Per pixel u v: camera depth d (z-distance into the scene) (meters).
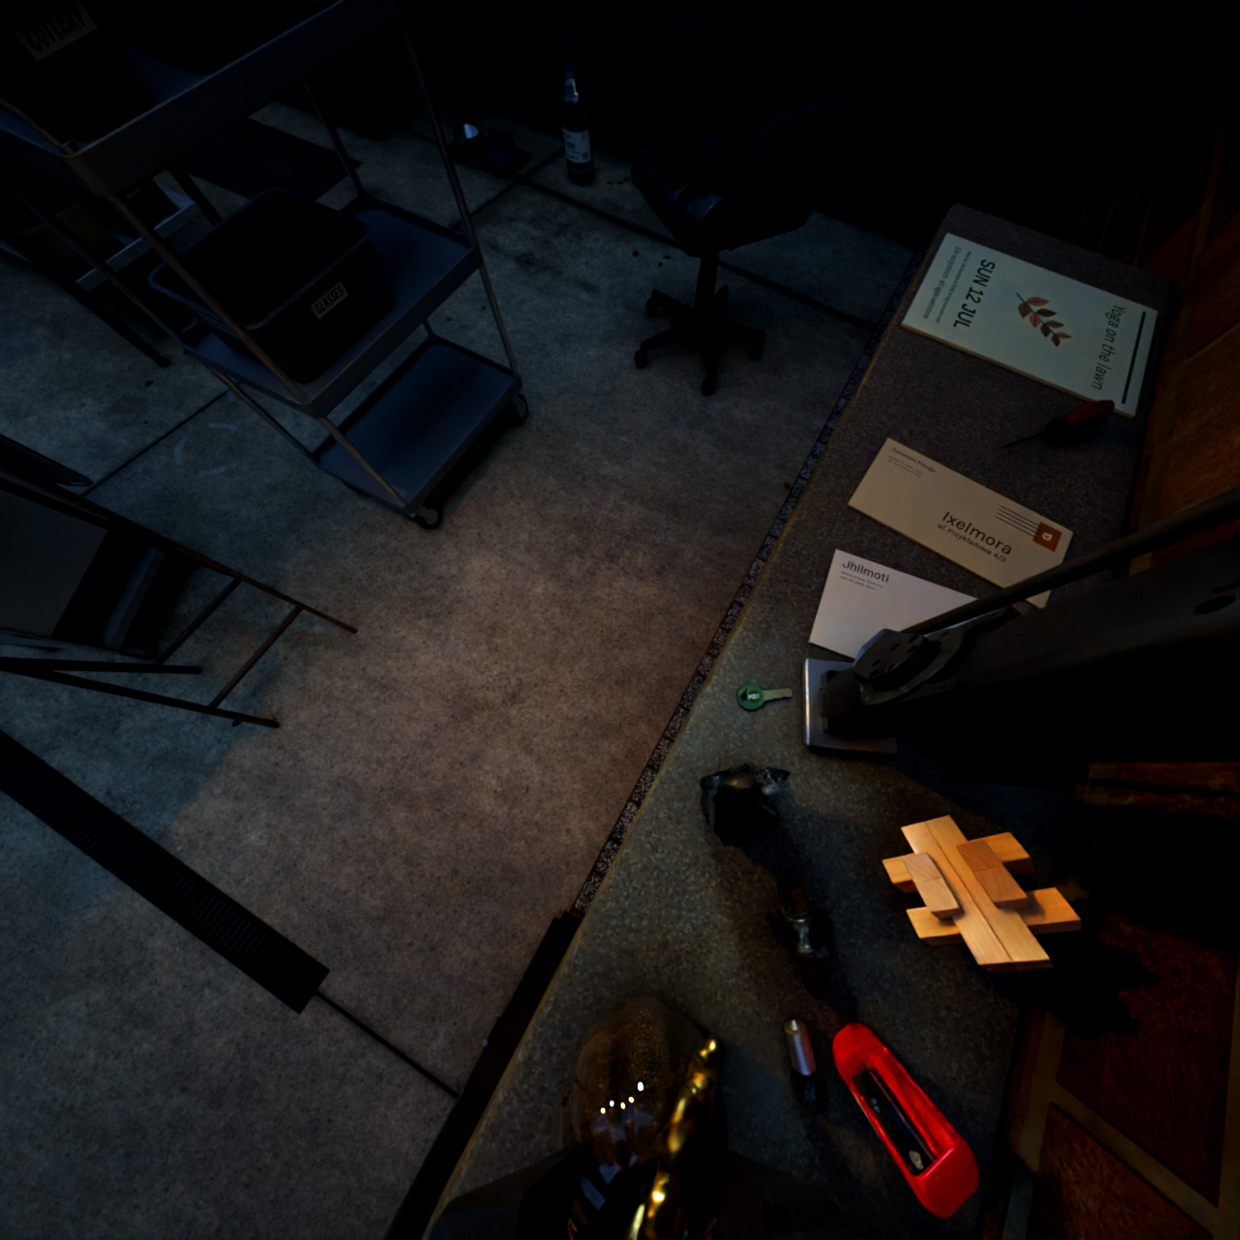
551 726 1.169
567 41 1.636
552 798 1.113
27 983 0.948
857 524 0.343
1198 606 0.086
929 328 0.410
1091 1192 0.190
